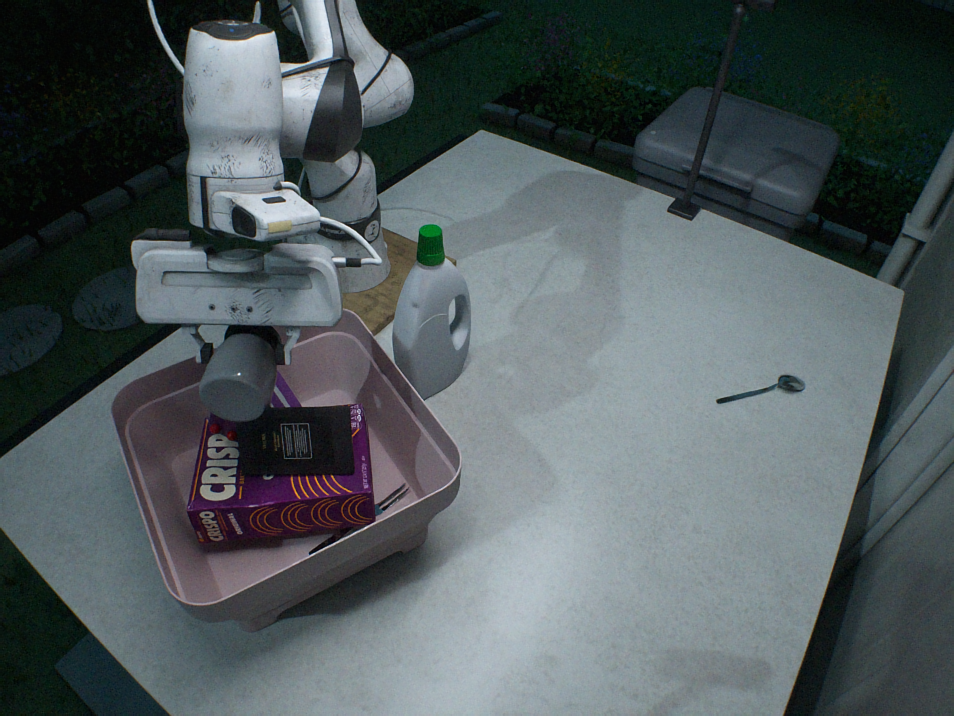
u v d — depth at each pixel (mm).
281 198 555
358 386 916
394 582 791
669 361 1079
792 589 792
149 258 579
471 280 1213
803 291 1229
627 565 816
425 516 706
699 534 849
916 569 1137
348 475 739
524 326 1128
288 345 641
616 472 918
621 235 1336
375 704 687
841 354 1106
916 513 1292
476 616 764
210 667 705
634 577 804
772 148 1567
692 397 1023
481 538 839
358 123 638
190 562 703
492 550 827
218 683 693
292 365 901
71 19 3329
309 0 631
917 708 854
